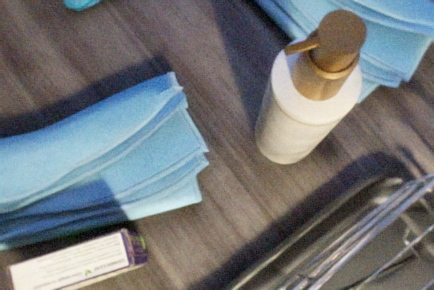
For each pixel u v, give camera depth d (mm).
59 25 458
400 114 442
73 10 462
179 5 463
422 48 430
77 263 342
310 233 401
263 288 404
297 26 444
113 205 403
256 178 428
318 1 440
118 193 402
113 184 403
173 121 415
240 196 425
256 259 413
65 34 456
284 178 428
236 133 437
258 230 418
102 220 405
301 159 432
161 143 411
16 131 436
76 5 452
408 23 428
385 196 420
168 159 408
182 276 410
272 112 321
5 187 390
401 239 414
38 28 457
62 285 338
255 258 413
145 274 410
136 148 410
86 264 342
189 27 459
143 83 420
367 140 436
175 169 410
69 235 409
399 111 442
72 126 407
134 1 464
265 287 404
